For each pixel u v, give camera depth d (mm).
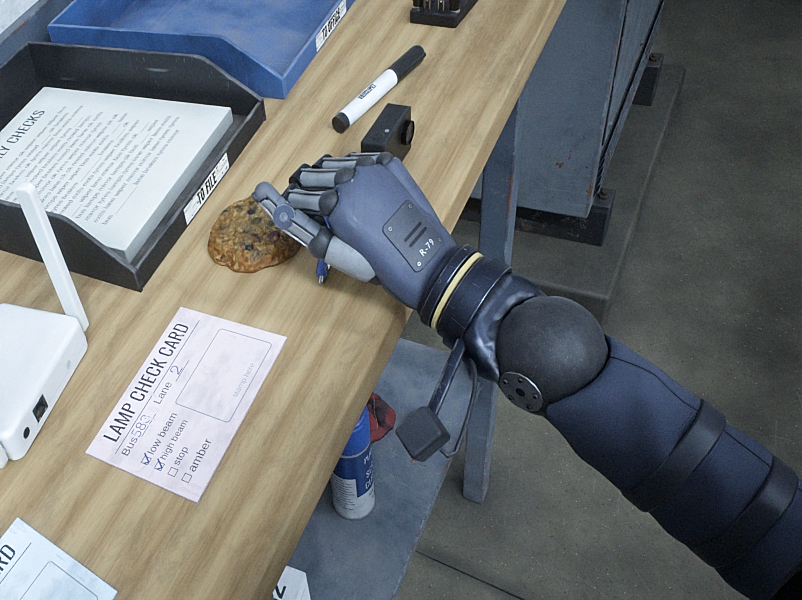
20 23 957
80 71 914
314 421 541
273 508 505
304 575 1015
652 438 454
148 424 576
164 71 837
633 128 1895
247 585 475
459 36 809
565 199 1600
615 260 1645
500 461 1516
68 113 881
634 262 1745
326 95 803
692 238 1746
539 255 1710
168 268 690
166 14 1021
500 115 722
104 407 602
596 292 1607
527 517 1430
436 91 756
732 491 438
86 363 639
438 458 1188
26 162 836
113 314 670
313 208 558
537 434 1533
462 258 521
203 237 705
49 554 525
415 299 541
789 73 2010
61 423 603
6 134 889
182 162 756
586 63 1403
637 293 1688
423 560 1429
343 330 588
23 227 721
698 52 2161
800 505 429
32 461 586
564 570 1351
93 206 748
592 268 1648
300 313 612
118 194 750
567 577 1342
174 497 531
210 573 487
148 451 560
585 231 1677
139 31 873
